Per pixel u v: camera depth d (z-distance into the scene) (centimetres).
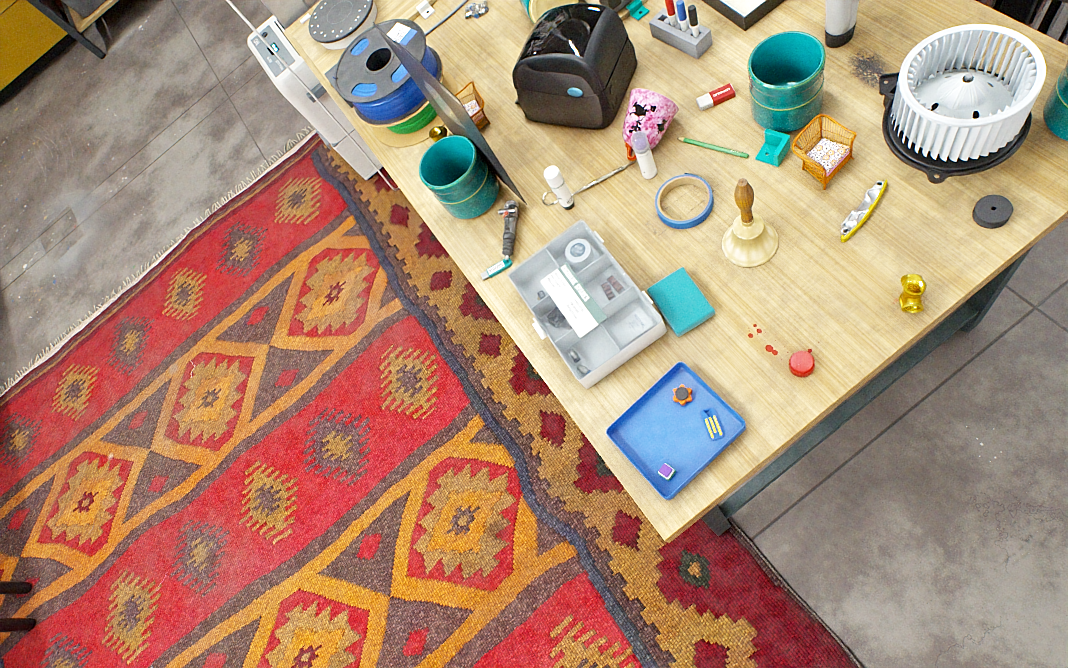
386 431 193.5
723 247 97.2
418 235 217.8
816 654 137.2
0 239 305.0
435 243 214.0
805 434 155.0
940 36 83.6
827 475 150.1
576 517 165.4
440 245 213.0
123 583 205.3
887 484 145.3
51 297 274.8
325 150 249.3
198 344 233.5
